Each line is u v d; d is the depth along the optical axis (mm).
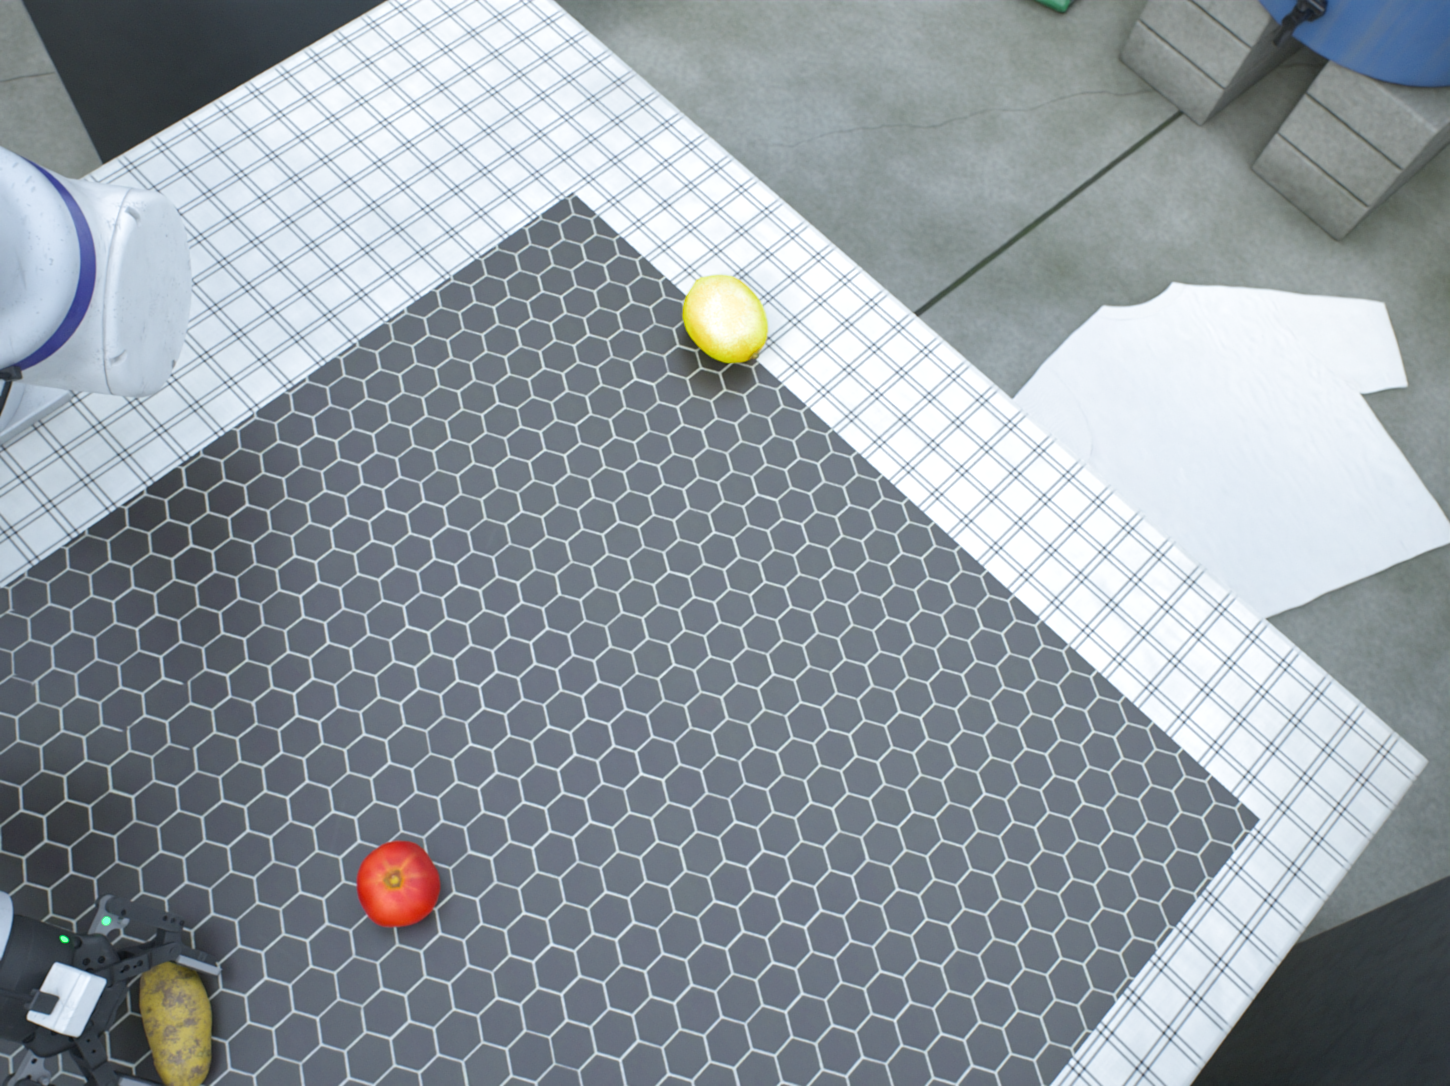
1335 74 2189
